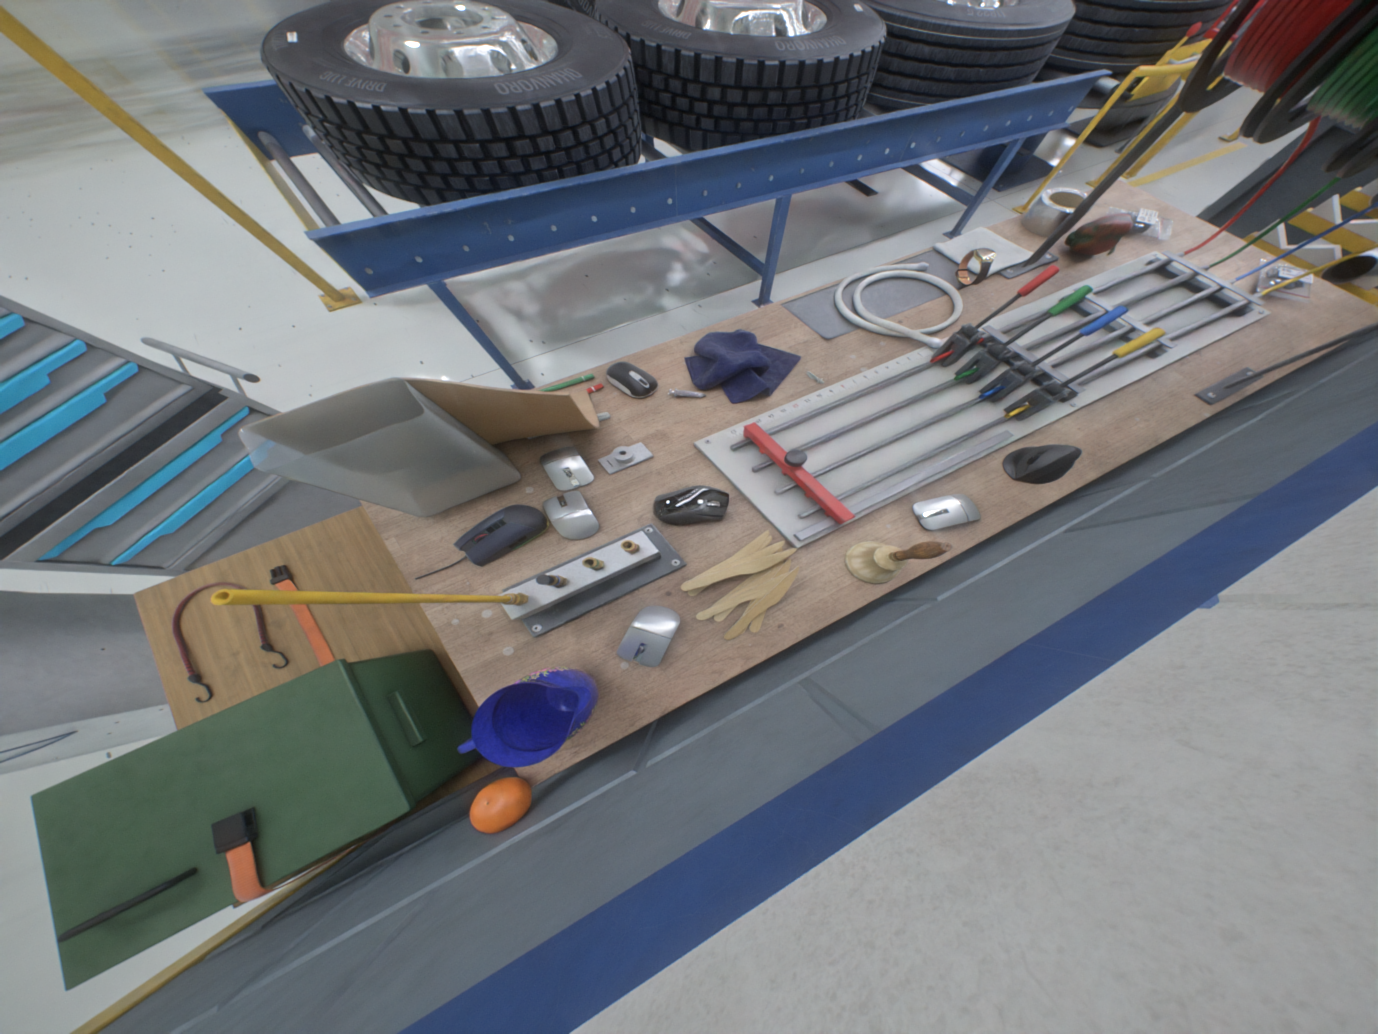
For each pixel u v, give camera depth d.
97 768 0.422
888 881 0.128
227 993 0.308
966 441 0.566
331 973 0.256
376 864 0.480
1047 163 2.410
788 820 0.182
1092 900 0.097
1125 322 0.662
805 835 0.167
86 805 0.410
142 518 0.804
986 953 0.097
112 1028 0.361
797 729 0.272
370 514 0.522
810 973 0.112
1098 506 0.466
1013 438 0.569
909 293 0.697
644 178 1.159
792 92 1.160
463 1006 0.167
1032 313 0.667
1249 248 0.759
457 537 0.511
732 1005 0.114
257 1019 0.244
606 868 0.218
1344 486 0.232
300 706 0.448
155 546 0.847
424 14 1.009
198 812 0.409
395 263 1.066
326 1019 0.207
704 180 1.247
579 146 1.043
